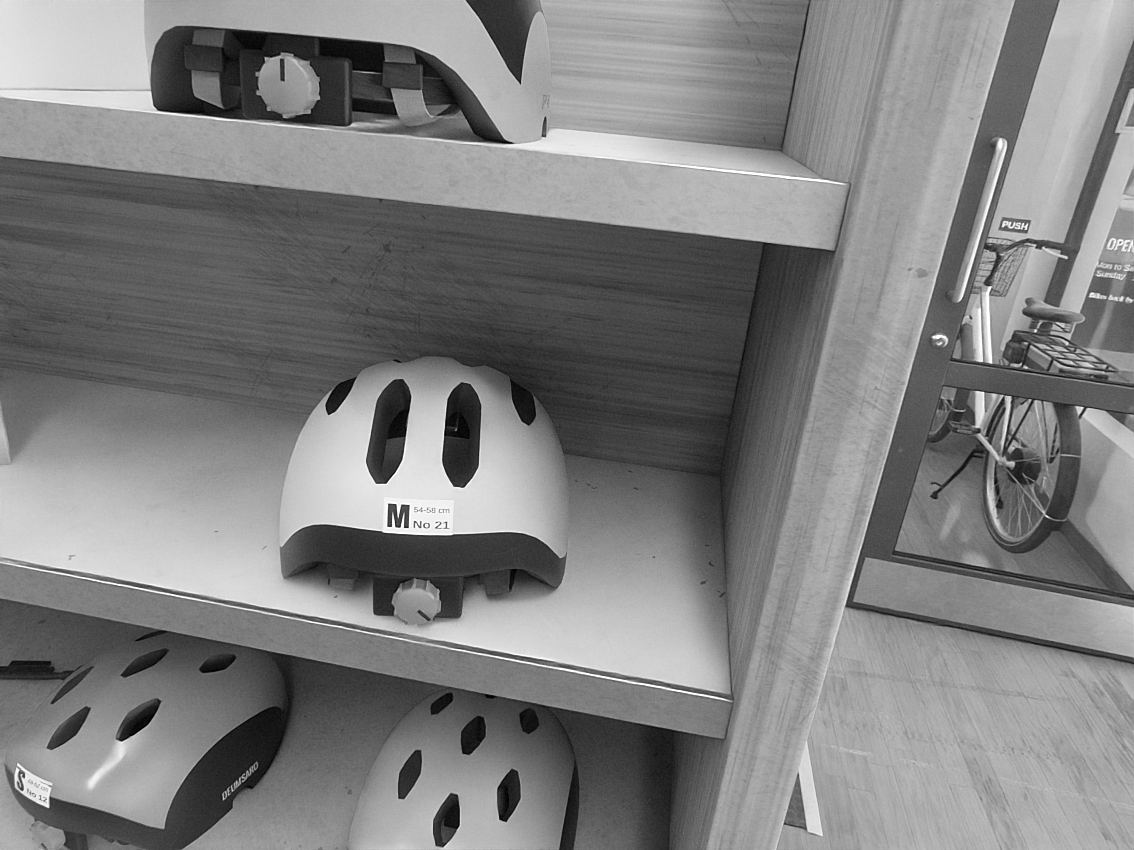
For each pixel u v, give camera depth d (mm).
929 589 2503
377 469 489
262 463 681
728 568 574
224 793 681
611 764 780
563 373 725
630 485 704
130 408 761
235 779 690
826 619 405
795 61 600
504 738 646
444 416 495
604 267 683
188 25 377
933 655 2401
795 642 413
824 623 406
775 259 566
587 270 686
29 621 895
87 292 779
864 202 329
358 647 489
